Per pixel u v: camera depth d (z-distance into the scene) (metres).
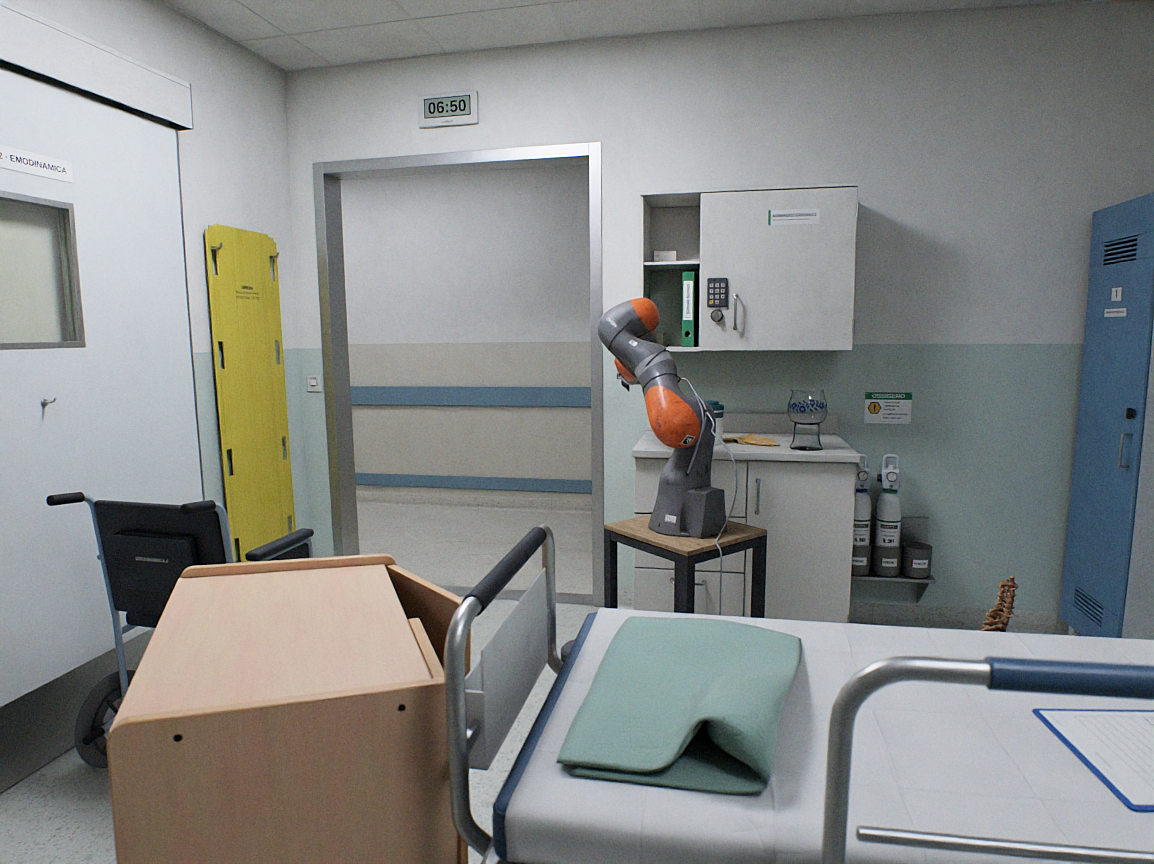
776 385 3.276
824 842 0.663
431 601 1.337
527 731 2.462
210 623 1.124
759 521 2.820
